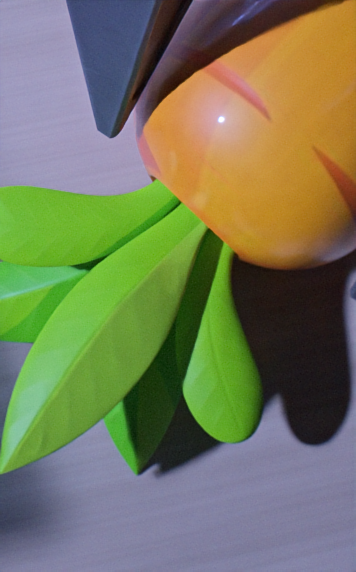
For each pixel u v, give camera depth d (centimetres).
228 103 31.6
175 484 34.8
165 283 32.8
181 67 32.5
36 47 38.0
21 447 32.0
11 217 33.4
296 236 32.1
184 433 35.1
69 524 34.5
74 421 32.2
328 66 31.4
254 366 33.6
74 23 31.5
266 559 34.3
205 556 34.3
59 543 34.3
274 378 35.5
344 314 36.0
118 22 30.7
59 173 37.0
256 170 31.5
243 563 34.2
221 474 34.8
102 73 32.0
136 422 34.2
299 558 34.3
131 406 34.2
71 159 37.1
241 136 31.5
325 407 35.3
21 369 35.5
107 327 32.2
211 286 33.6
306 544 34.4
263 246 32.5
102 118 33.0
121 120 32.8
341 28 31.6
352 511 34.6
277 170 31.4
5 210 33.4
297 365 35.6
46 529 34.4
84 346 32.1
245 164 31.5
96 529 34.4
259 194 31.6
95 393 32.3
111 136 33.3
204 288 33.6
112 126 33.0
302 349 35.7
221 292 33.6
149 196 33.7
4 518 34.5
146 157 33.6
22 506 34.6
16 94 37.6
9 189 33.7
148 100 33.2
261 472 34.8
